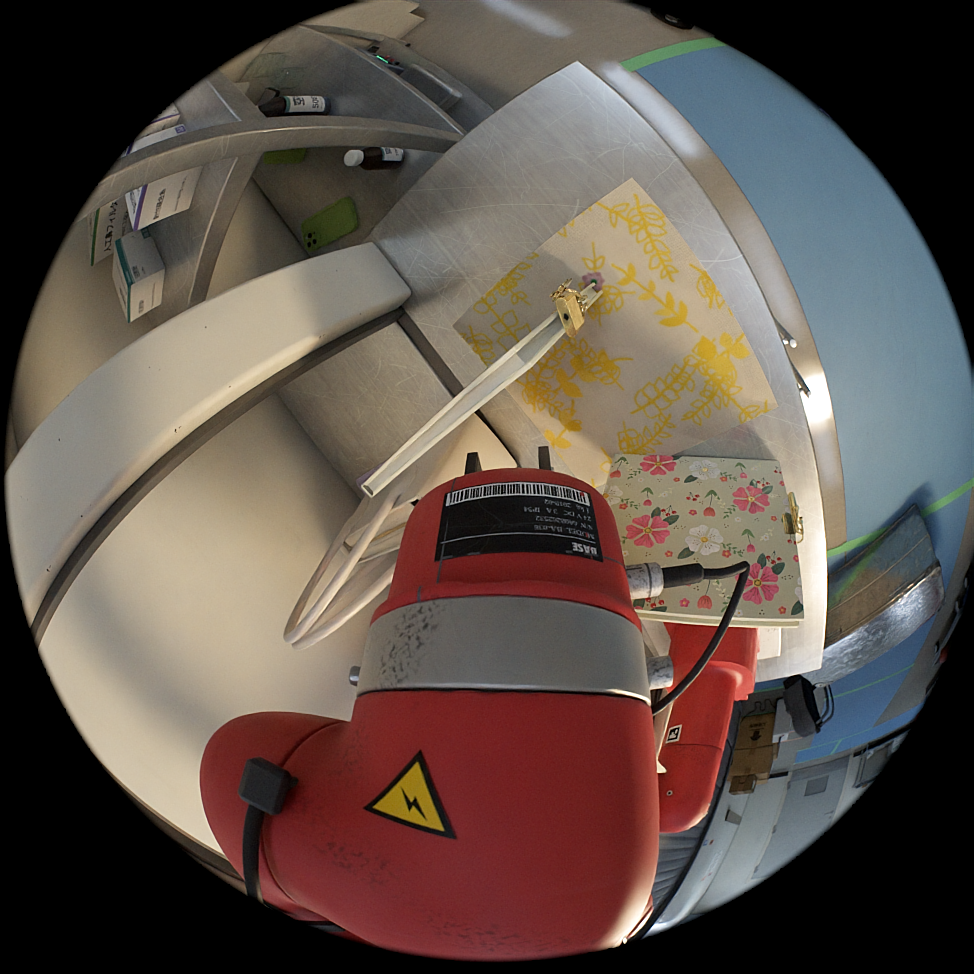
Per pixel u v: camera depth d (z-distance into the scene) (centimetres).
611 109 16.4
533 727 5.4
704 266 21.7
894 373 59.0
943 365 40.3
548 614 7.1
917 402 55.9
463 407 18.2
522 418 37.3
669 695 10.4
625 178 20.1
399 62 52.8
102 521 12.3
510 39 48.9
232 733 6.0
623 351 28.8
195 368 17.3
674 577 10.7
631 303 26.1
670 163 17.7
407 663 6.7
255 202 56.1
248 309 20.7
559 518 10.6
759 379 24.4
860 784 112.3
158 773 19.6
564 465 38.5
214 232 23.0
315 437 55.4
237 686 37.1
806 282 65.0
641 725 6.2
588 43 43.7
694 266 22.0
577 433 35.5
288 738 6.2
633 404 31.2
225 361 19.0
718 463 29.5
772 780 272.2
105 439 12.0
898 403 62.2
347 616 29.5
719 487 27.3
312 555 52.8
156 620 31.6
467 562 9.6
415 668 6.6
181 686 30.7
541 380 33.8
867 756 151.3
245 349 20.2
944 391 43.9
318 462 57.9
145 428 14.3
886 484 77.1
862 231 42.7
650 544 25.0
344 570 30.3
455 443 35.9
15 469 5.3
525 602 7.3
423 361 38.2
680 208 19.8
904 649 94.6
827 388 77.9
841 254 52.6
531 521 10.4
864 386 68.9
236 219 52.3
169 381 15.8
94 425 11.4
